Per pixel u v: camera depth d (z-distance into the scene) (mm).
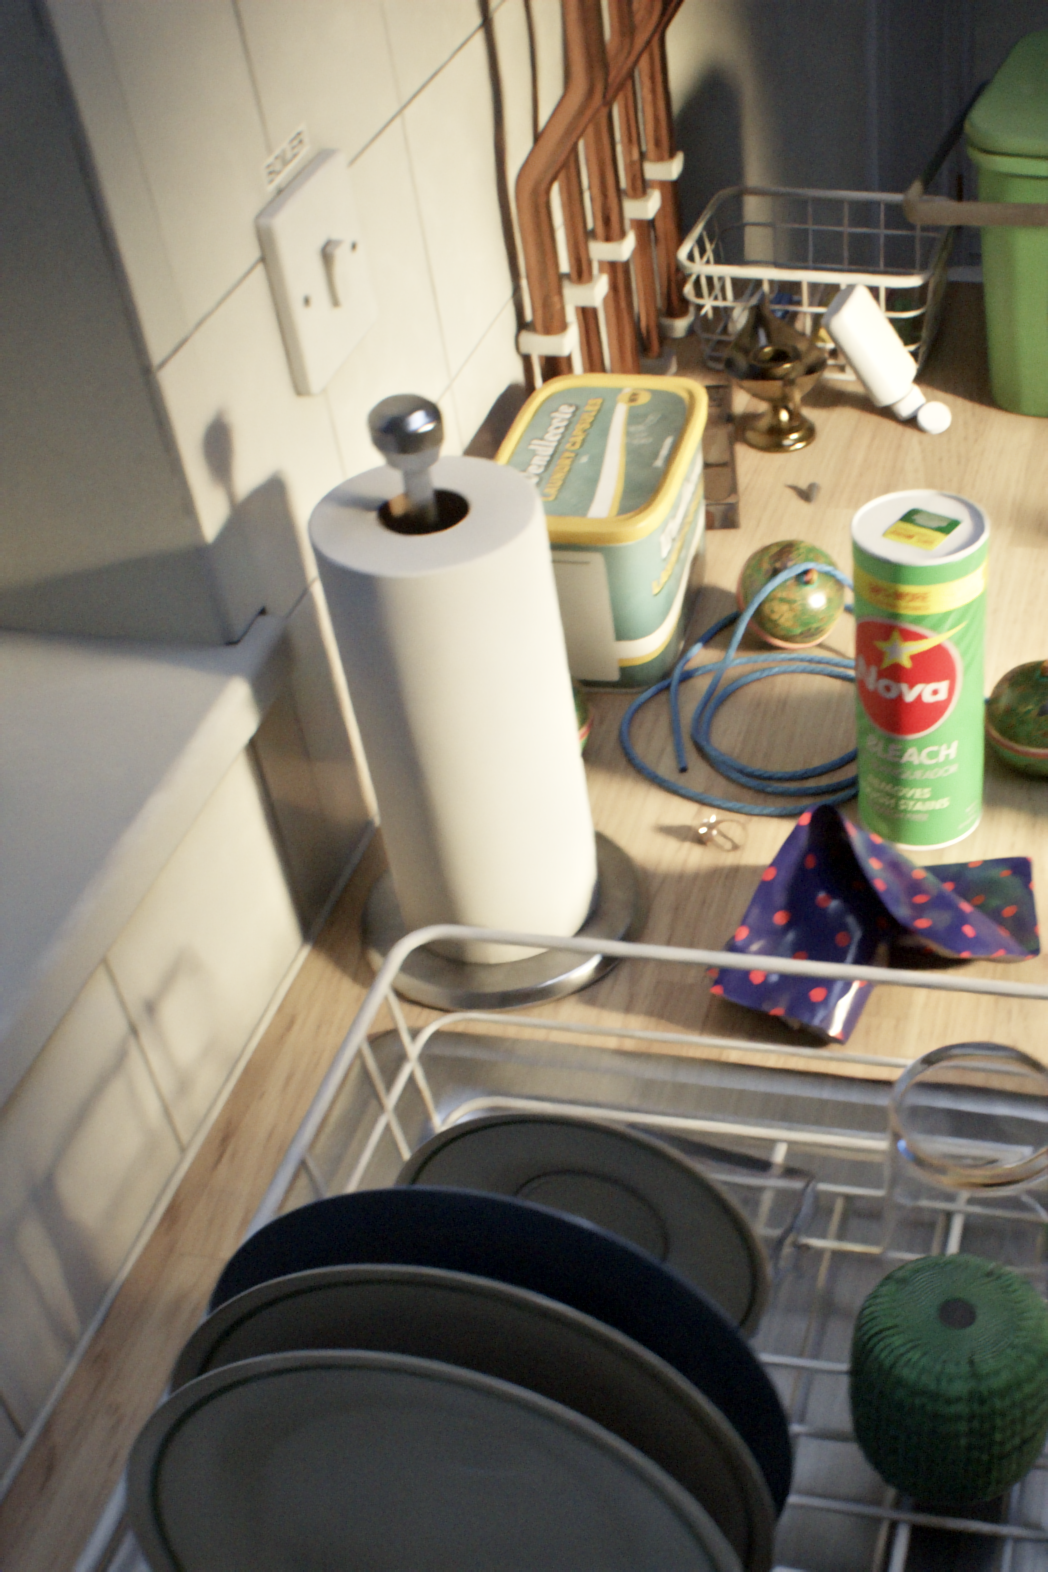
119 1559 720
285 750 927
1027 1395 666
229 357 835
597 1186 701
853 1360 687
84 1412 773
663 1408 571
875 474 1301
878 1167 859
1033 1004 926
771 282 1529
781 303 1443
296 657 900
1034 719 1020
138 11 737
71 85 700
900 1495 736
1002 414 1357
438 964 941
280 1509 601
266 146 847
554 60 1201
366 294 942
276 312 873
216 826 867
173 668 859
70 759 812
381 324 987
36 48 692
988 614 1173
